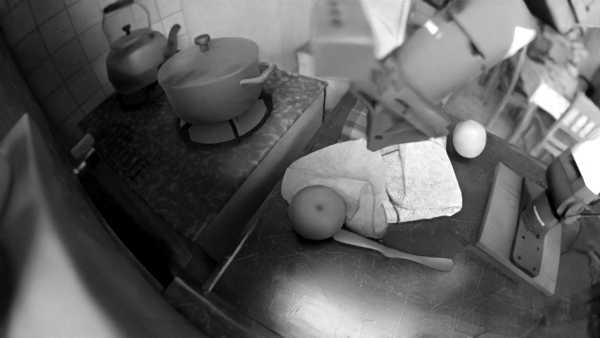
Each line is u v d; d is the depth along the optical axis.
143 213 0.508
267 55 1.313
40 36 0.282
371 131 0.224
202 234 0.314
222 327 0.156
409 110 0.173
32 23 0.239
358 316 0.238
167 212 0.317
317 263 0.282
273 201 0.338
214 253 0.364
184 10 0.702
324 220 0.259
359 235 0.292
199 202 0.330
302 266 0.280
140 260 0.196
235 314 0.197
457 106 1.790
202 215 0.316
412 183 0.308
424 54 0.140
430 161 0.340
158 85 0.546
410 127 0.198
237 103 0.364
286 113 0.452
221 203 0.330
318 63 0.103
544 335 0.164
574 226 0.269
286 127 0.428
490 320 0.208
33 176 0.051
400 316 0.234
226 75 0.313
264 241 0.301
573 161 0.179
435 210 0.309
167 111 0.470
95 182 0.413
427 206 0.294
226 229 0.374
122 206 0.516
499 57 0.115
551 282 0.204
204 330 0.153
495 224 0.284
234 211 0.377
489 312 0.216
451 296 0.241
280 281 0.268
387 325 0.228
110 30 0.487
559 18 0.063
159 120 0.452
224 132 0.419
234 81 0.332
